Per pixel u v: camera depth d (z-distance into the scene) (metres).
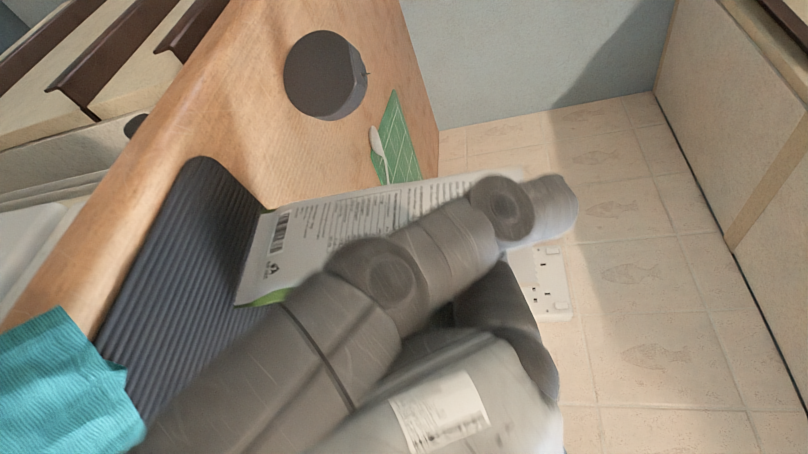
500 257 0.125
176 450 0.056
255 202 0.274
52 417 0.142
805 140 0.453
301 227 0.234
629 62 0.853
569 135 0.908
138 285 0.183
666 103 0.831
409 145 0.724
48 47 0.579
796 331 0.506
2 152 0.435
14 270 0.206
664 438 0.534
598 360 0.617
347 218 0.224
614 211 0.758
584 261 0.719
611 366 0.606
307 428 0.058
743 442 0.505
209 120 0.243
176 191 0.210
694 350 0.582
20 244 0.211
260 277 0.235
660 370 0.581
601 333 0.639
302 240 0.228
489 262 0.099
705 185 0.704
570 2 0.761
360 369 0.066
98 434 0.152
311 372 0.062
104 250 0.174
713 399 0.541
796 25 0.466
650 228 0.714
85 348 0.156
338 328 0.069
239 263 0.252
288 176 0.324
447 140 1.037
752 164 0.560
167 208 0.203
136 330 0.180
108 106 0.361
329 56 0.303
